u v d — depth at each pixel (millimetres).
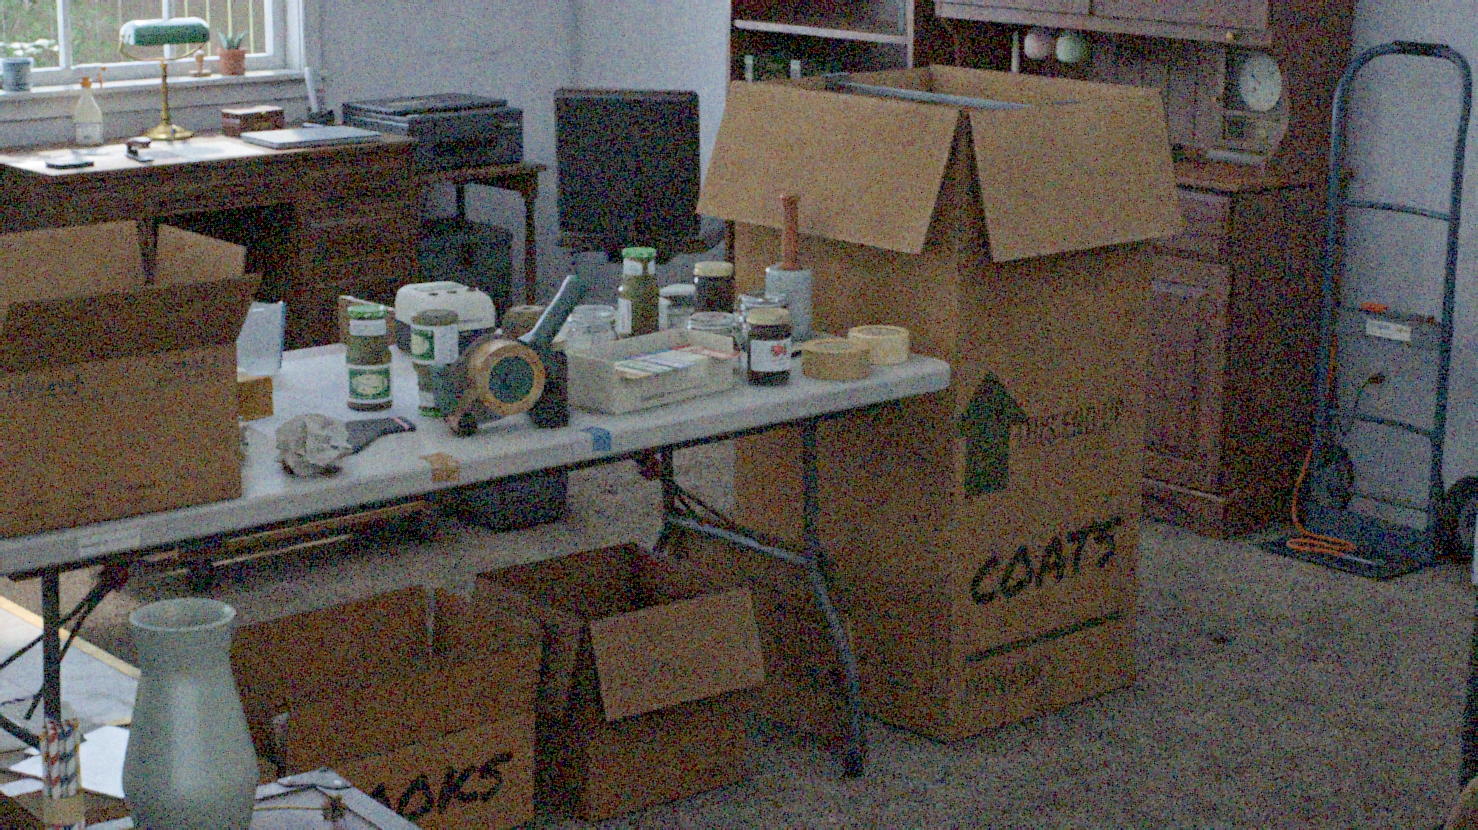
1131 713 4898
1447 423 6058
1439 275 6015
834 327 4782
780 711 4818
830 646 4627
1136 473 4940
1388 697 4990
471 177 7618
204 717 2002
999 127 4495
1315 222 6090
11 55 7110
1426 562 5860
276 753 3969
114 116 7367
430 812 4191
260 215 7297
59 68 7326
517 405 3938
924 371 4397
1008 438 4678
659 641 4333
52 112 7224
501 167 7718
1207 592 5658
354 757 4063
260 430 3939
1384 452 6208
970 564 4672
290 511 3600
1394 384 6157
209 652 1998
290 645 4318
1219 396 5990
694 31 7940
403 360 4447
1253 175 5994
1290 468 6206
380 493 3695
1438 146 5965
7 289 3581
